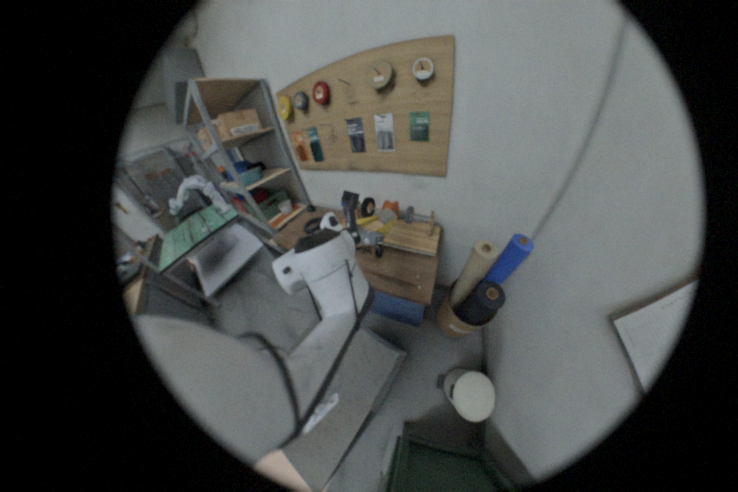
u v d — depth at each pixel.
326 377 0.082
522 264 0.727
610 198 0.251
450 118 0.486
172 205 0.712
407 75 0.416
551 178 0.473
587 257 0.313
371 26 0.330
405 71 0.408
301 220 0.932
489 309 0.484
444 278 1.200
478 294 0.533
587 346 0.209
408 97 0.467
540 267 0.558
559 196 0.497
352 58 0.408
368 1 0.269
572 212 0.412
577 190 0.391
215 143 0.395
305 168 0.871
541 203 0.552
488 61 0.325
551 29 0.193
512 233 0.707
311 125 0.650
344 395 0.264
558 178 0.460
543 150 0.428
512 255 0.490
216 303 0.877
